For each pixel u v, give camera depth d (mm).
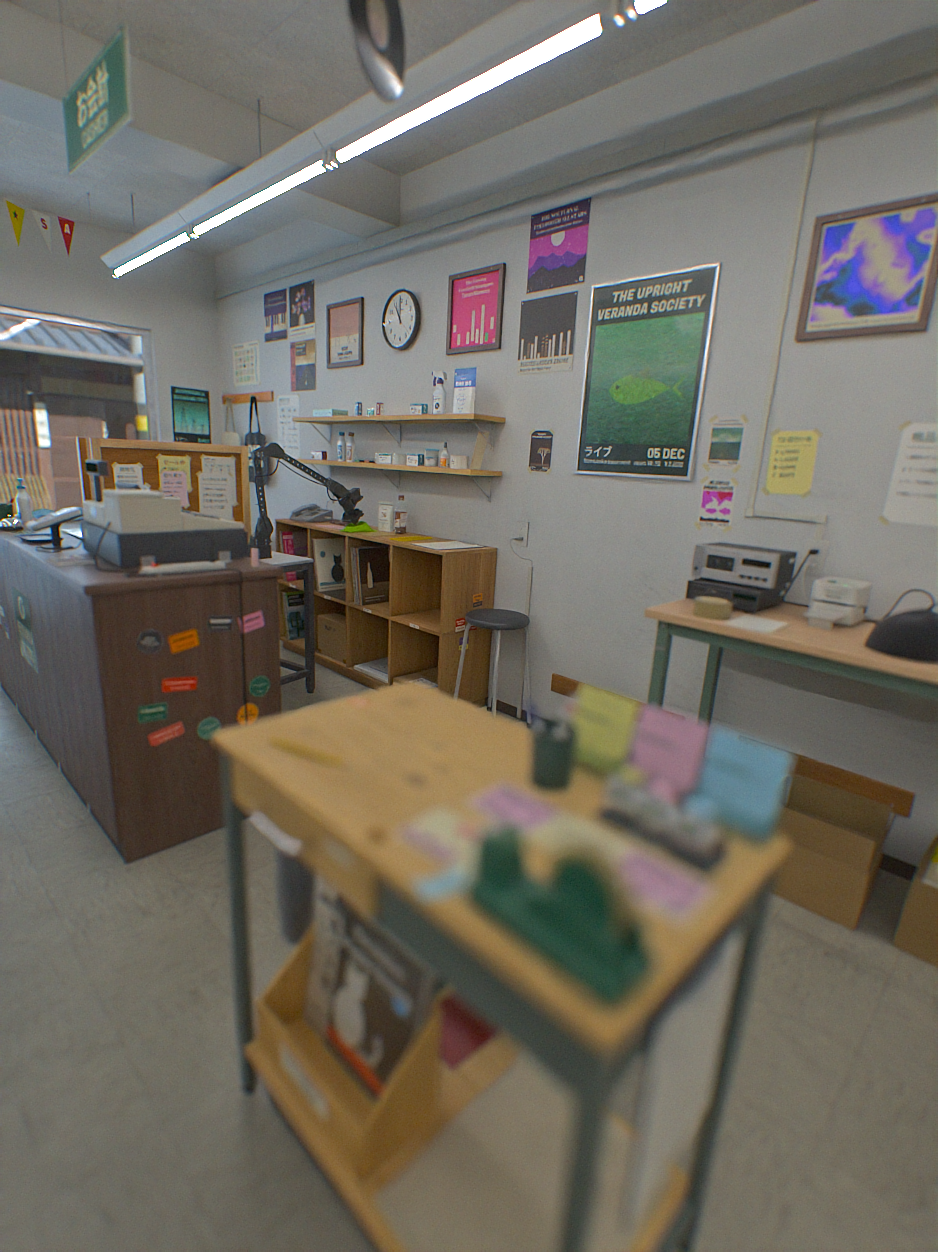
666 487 2468
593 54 2193
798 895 1914
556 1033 608
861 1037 1472
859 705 2099
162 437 4770
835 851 1817
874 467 1967
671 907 699
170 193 3597
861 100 1845
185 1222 1050
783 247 2051
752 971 895
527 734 1134
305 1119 1101
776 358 2108
